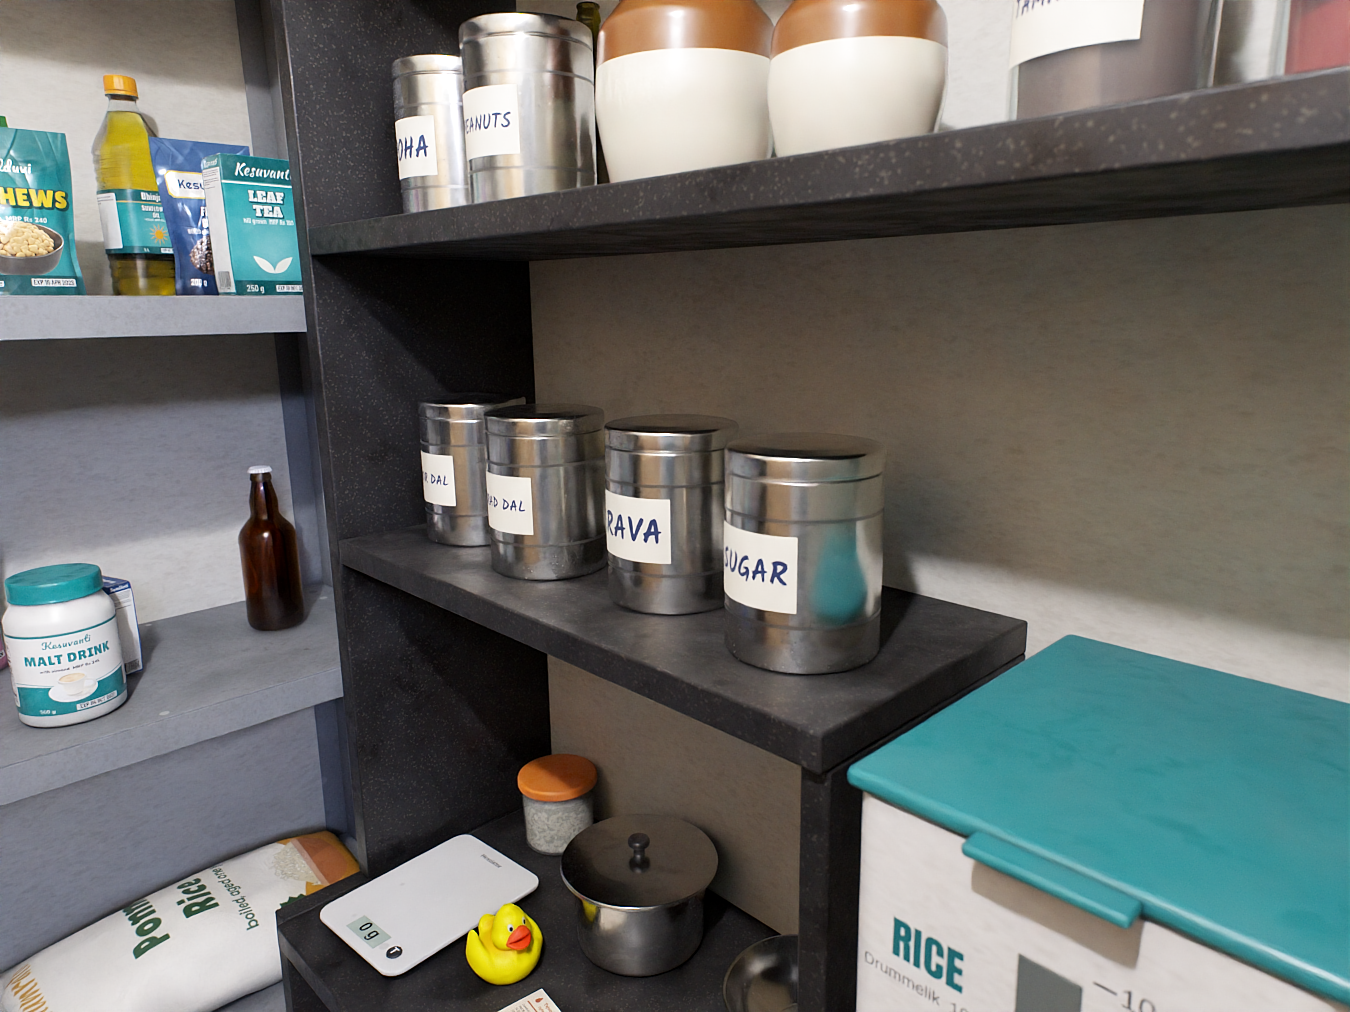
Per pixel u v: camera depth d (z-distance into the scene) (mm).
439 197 969
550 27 815
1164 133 395
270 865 1370
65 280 1058
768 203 552
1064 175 427
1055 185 454
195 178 1151
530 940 1005
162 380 1342
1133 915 404
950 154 465
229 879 1327
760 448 675
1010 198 511
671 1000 983
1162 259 673
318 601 1438
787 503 656
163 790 1430
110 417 1303
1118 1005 432
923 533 854
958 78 761
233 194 1066
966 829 471
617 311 1113
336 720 1595
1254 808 478
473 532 1050
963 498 819
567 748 1350
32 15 1181
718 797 1124
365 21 1027
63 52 1208
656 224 646
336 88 1016
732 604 710
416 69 945
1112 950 430
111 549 1329
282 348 1437
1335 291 604
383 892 1140
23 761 955
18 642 997
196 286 1161
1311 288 613
